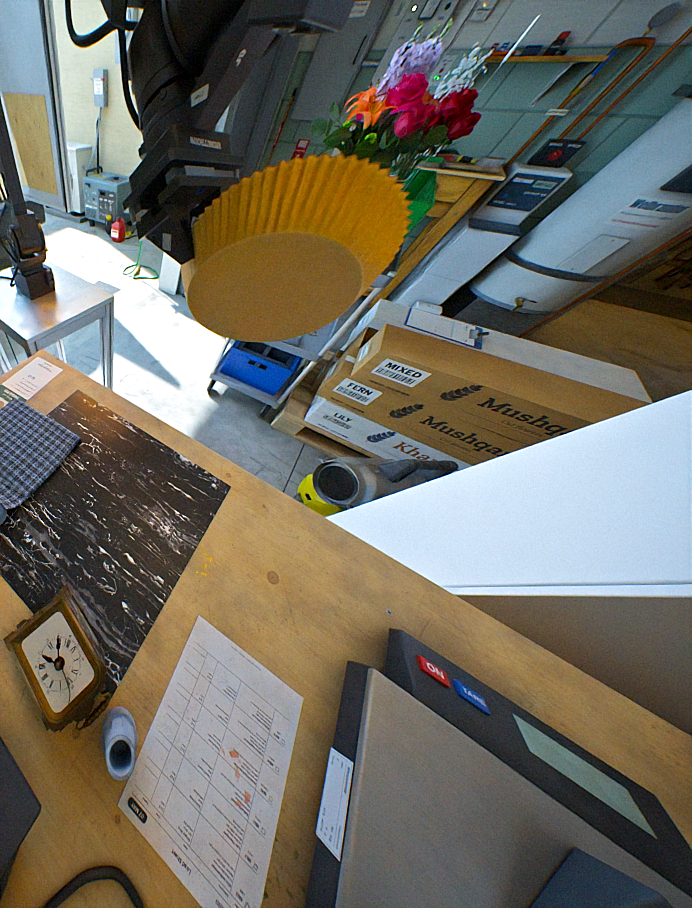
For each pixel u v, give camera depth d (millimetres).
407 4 1601
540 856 208
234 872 234
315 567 377
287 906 225
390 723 250
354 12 1661
